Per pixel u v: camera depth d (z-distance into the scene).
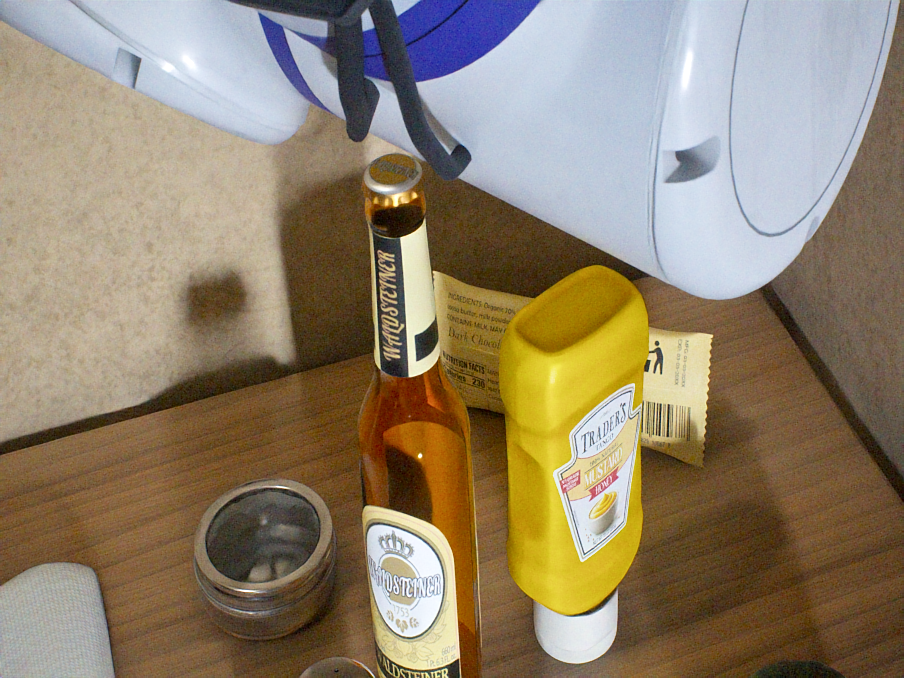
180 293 0.935
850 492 0.872
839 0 0.357
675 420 0.882
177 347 0.949
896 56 0.839
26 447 0.946
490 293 0.901
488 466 0.900
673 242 0.342
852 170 0.904
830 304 0.956
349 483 0.896
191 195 0.912
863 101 0.381
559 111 0.342
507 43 0.327
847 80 0.371
